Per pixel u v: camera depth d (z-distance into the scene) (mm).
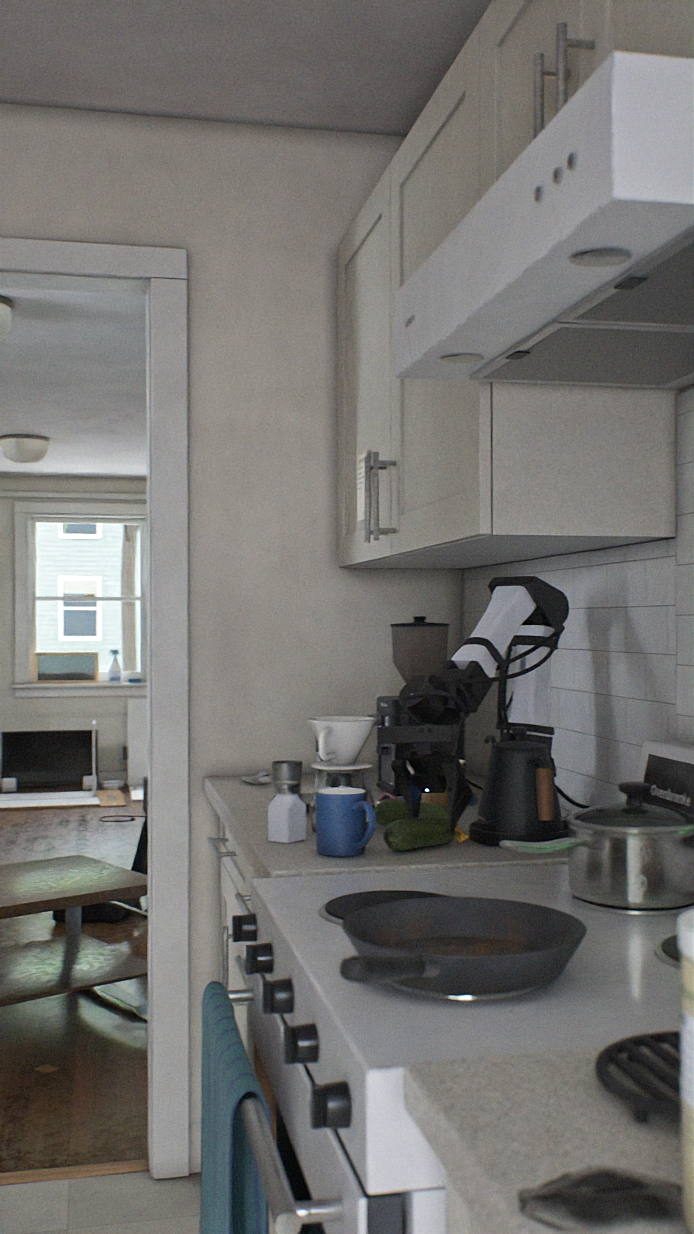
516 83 1673
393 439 2334
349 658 2910
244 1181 1479
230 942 2670
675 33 1216
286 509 2880
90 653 9669
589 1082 942
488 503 1811
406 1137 992
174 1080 2805
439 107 2018
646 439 1862
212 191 2847
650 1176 784
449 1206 982
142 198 2814
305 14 2355
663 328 1460
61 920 5197
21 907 3612
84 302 4440
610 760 2108
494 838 1930
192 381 2836
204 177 2843
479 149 1811
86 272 2769
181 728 2810
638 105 1034
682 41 1202
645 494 1861
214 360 2846
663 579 1909
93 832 7441
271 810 1985
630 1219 726
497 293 1327
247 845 2007
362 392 2642
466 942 1331
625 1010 1138
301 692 2886
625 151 1032
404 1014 1127
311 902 1580
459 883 1693
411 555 2356
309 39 2455
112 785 9401
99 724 9693
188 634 2818
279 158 2879
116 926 5126
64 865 4182
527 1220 726
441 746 1959
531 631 2167
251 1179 1376
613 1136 844
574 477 1838
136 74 2609
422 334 1628
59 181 2776
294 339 2885
